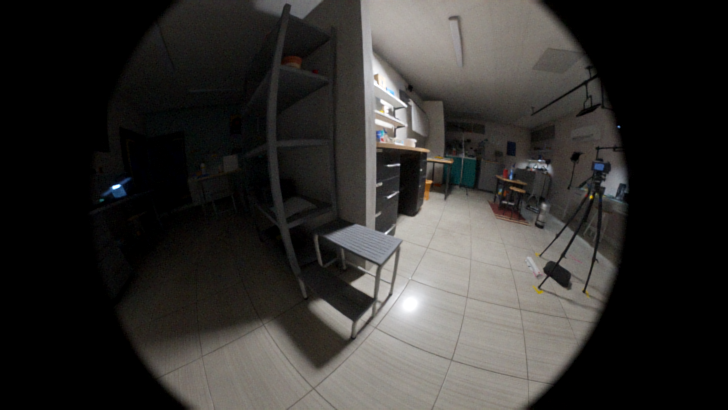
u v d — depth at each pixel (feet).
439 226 5.291
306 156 3.537
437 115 10.824
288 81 1.915
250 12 1.467
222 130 8.549
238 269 2.929
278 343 1.414
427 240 4.478
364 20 1.534
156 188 4.346
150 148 3.394
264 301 2.219
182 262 2.330
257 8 1.430
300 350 1.385
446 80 7.221
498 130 12.667
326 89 2.572
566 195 3.931
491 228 4.549
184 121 5.343
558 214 4.109
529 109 5.643
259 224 5.616
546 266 1.581
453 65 5.146
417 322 1.889
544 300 1.011
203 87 4.284
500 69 3.570
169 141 4.669
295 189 4.320
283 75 1.663
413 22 2.772
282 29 1.105
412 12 2.249
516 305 1.356
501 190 6.359
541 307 0.938
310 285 2.101
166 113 3.761
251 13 1.525
